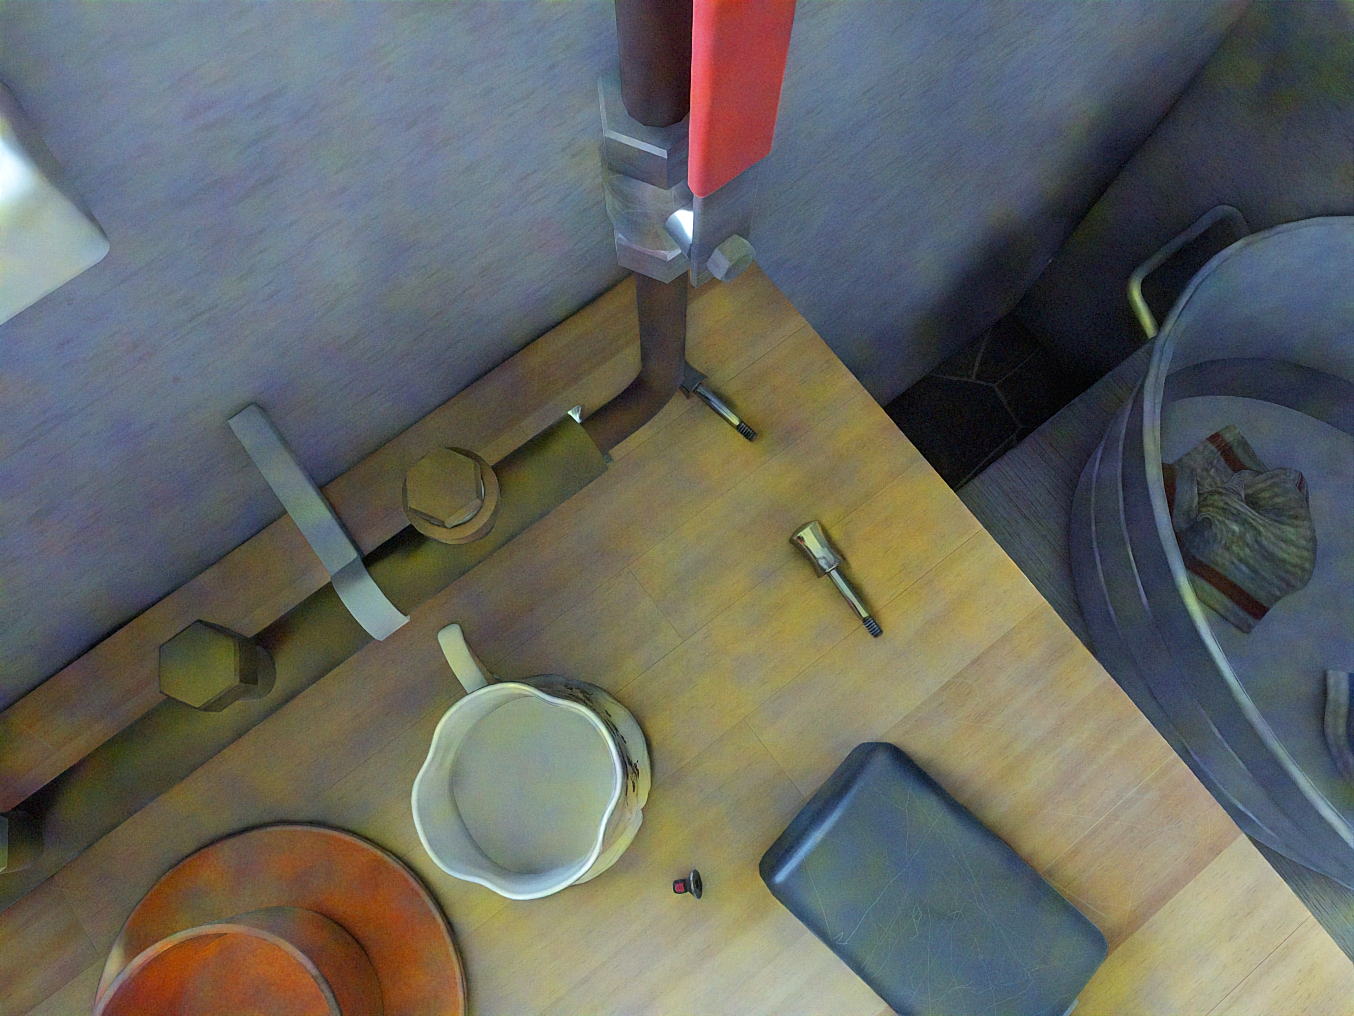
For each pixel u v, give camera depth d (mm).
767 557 421
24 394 265
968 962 340
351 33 237
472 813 380
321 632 315
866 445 434
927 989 338
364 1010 342
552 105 313
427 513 285
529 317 428
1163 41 729
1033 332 1396
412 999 367
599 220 396
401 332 368
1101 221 1135
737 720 405
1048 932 343
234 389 328
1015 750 402
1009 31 513
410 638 412
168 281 266
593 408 438
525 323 430
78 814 302
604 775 389
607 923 385
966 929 343
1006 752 402
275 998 361
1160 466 643
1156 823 395
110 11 192
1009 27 508
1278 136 871
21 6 180
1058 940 342
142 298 265
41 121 202
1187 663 676
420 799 309
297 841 380
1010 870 348
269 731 402
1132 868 391
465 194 322
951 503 428
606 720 356
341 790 397
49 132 205
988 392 1377
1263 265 705
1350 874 680
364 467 430
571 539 423
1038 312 1355
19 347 250
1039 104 657
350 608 316
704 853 392
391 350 374
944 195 691
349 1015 325
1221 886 389
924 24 440
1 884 298
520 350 449
